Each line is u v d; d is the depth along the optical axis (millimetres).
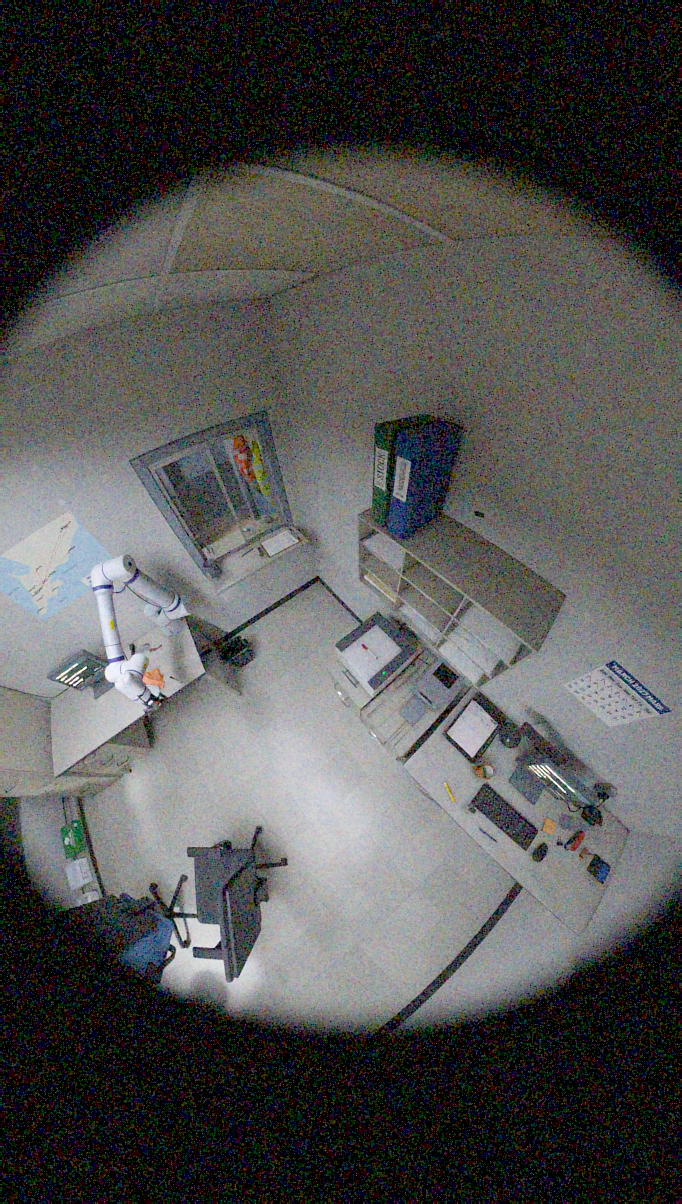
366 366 798
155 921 677
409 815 1506
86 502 925
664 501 358
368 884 1196
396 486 711
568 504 559
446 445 662
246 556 1872
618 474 418
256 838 1319
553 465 538
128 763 1573
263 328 995
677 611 415
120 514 1100
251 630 2522
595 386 359
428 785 1108
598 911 556
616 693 660
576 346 338
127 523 1158
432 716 1407
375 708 1446
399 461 644
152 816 1344
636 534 443
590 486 487
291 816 1491
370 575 1249
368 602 2102
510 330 413
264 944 883
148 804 1397
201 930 878
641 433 336
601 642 650
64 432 683
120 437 887
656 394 275
